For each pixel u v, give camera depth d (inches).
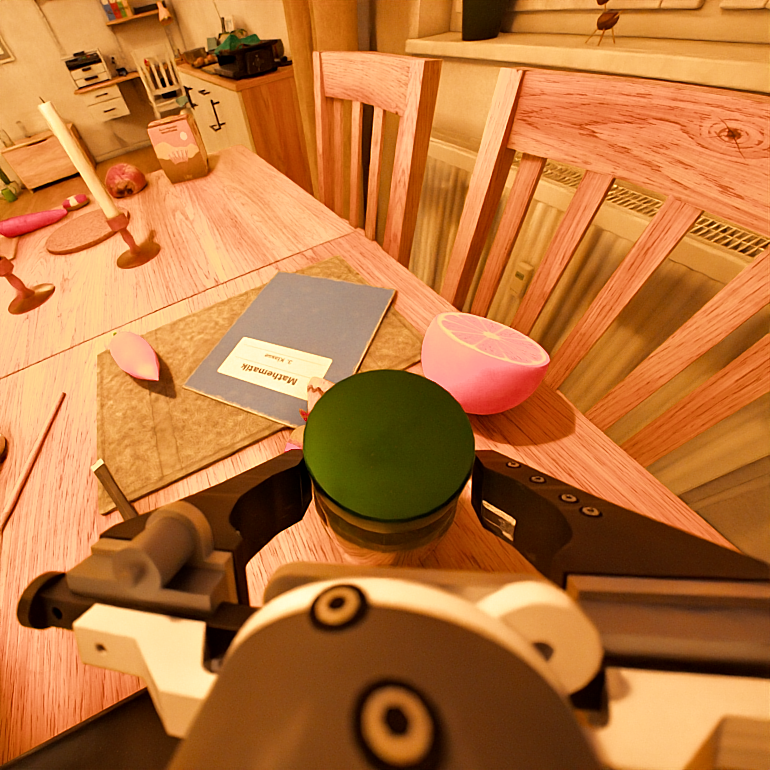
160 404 13.46
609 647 2.01
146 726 7.25
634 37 23.52
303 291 16.47
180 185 30.17
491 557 8.69
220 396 13.05
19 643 8.85
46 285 21.53
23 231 28.37
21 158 132.68
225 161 32.68
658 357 13.22
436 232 41.85
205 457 11.65
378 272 17.15
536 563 3.82
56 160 138.50
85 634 2.53
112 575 2.87
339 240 19.67
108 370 15.23
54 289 21.25
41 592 2.94
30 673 8.37
